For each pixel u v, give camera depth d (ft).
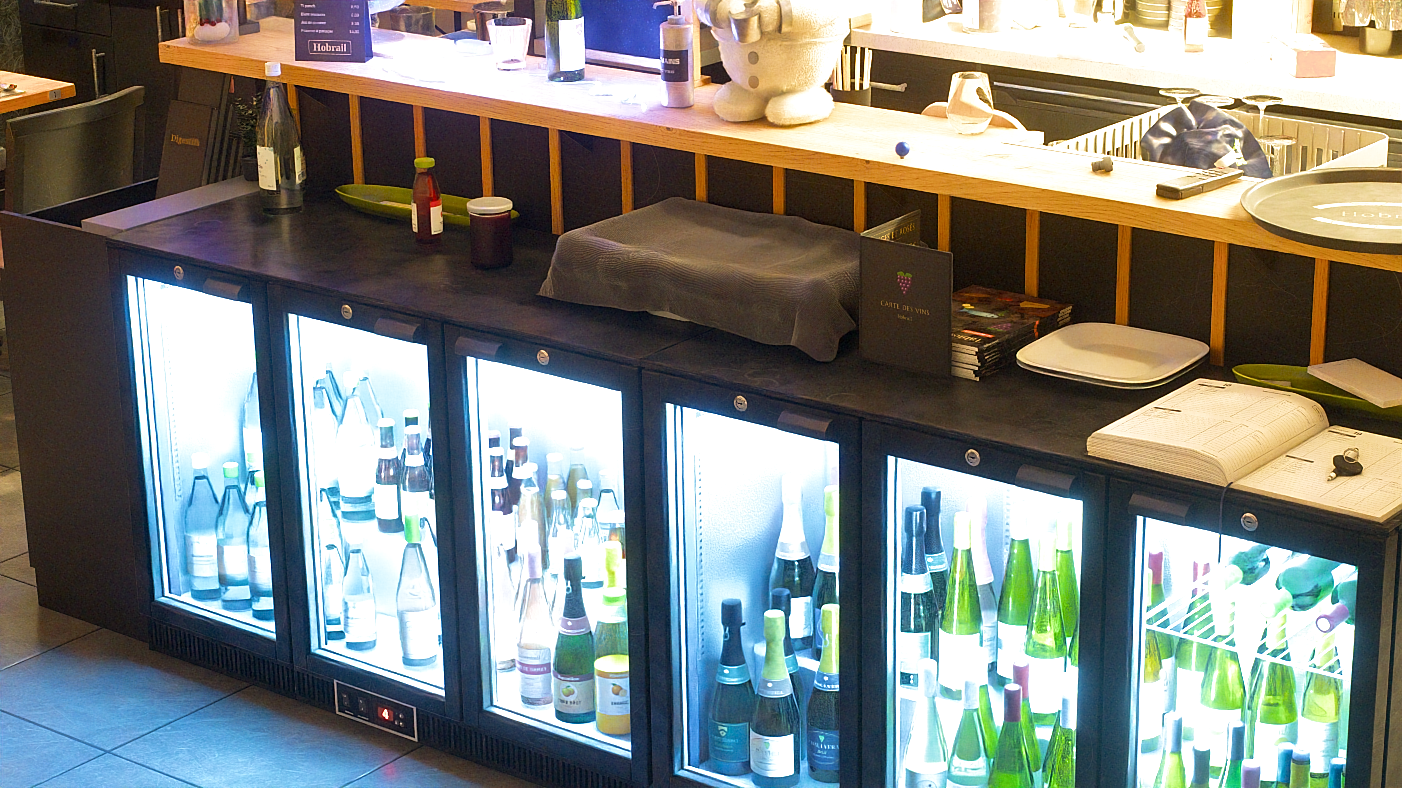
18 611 19.837
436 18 27.102
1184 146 16.231
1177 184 15.044
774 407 14.985
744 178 17.023
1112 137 16.814
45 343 19.070
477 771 17.328
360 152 18.973
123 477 18.936
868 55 17.384
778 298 15.486
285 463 17.565
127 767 17.463
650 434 15.590
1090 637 14.112
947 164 15.827
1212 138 16.171
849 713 15.237
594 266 16.254
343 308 16.856
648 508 15.750
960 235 16.156
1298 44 20.074
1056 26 21.831
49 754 17.655
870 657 15.039
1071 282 15.776
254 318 17.378
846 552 14.946
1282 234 14.248
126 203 19.839
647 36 17.938
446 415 16.571
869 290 15.244
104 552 19.290
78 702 18.380
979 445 14.239
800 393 14.887
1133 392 14.810
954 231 16.175
